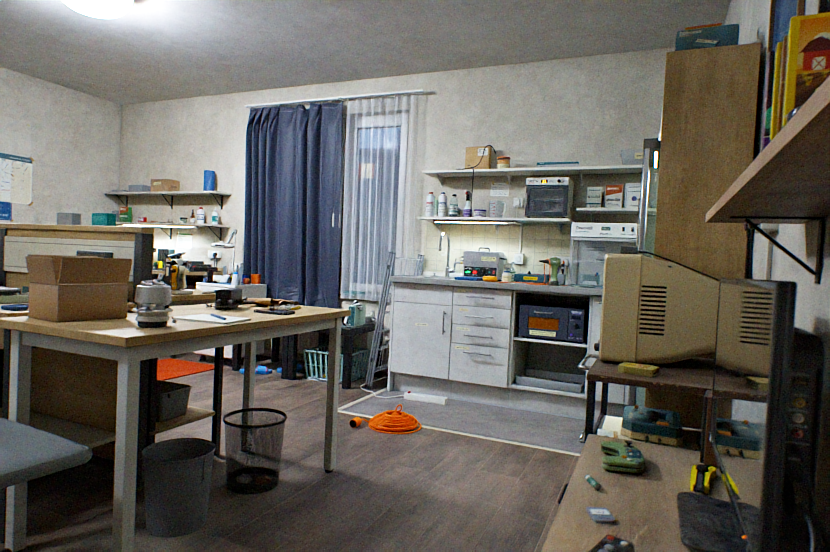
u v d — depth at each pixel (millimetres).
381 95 4604
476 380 3746
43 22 3861
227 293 2191
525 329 3636
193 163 5565
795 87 707
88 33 4021
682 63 1991
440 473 2507
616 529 956
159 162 5760
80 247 2280
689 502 1056
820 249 1119
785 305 668
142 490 2180
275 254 5063
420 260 4482
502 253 4020
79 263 1656
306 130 4858
